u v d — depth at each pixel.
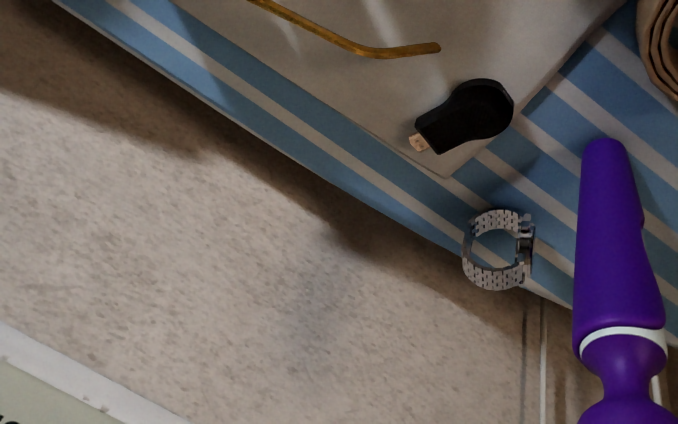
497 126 0.379
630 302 0.273
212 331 0.436
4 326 0.349
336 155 0.443
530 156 0.404
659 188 0.397
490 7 0.343
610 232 0.309
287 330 0.471
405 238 0.602
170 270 0.444
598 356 0.272
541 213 0.433
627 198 0.329
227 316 0.449
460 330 0.576
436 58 0.371
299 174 0.569
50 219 0.415
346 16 0.367
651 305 0.273
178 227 0.467
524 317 0.638
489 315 0.610
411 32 0.364
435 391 0.519
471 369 0.556
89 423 0.352
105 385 0.362
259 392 0.431
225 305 0.453
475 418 0.528
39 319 0.377
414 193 0.449
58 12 0.514
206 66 0.419
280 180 0.551
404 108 0.401
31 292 0.383
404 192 0.451
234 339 0.442
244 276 0.476
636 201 0.332
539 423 0.533
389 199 0.459
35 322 0.375
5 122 0.435
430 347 0.543
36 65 0.474
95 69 0.504
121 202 0.451
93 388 0.357
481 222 0.441
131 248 0.436
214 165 0.519
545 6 0.335
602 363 0.270
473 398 0.539
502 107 0.370
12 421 0.332
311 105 0.419
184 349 0.418
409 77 0.385
